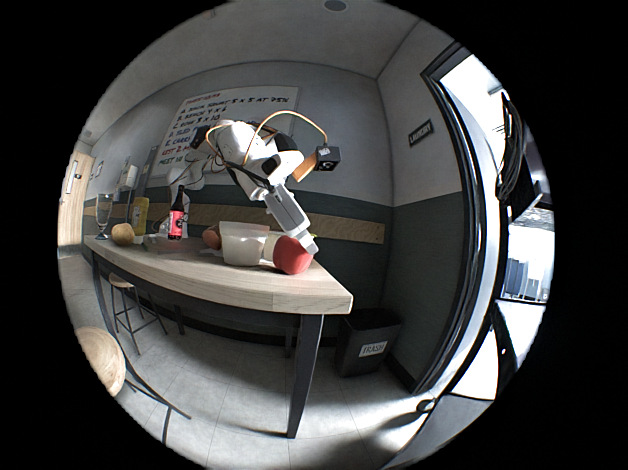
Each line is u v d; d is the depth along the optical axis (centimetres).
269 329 95.7
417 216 76.9
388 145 101.9
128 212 78.0
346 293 21.0
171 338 66.4
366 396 49.4
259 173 24.1
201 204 86.9
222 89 83.3
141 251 22.6
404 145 84.1
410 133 74.6
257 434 23.5
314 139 95.5
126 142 69.1
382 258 102.9
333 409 42.9
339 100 96.6
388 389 51.1
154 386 22.1
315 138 95.5
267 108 89.9
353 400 47.9
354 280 100.9
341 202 98.5
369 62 76.0
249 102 87.9
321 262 98.1
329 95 95.5
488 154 41.3
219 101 84.6
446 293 49.3
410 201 83.4
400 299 83.0
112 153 63.5
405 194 88.4
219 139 24.5
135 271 16.1
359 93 98.4
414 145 73.5
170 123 78.7
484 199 36.5
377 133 100.7
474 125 39.1
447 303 47.1
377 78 96.7
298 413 23.3
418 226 75.8
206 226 89.5
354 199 99.4
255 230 29.8
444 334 42.1
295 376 22.9
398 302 84.3
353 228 97.9
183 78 73.0
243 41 49.6
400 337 72.6
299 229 20.8
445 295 49.6
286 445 19.6
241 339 93.3
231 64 81.1
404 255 86.7
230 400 39.9
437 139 52.7
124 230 21.0
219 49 50.9
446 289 49.9
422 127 61.6
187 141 83.6
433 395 32.3
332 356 88.8
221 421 24.7
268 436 23.6
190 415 19.5
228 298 18.4
